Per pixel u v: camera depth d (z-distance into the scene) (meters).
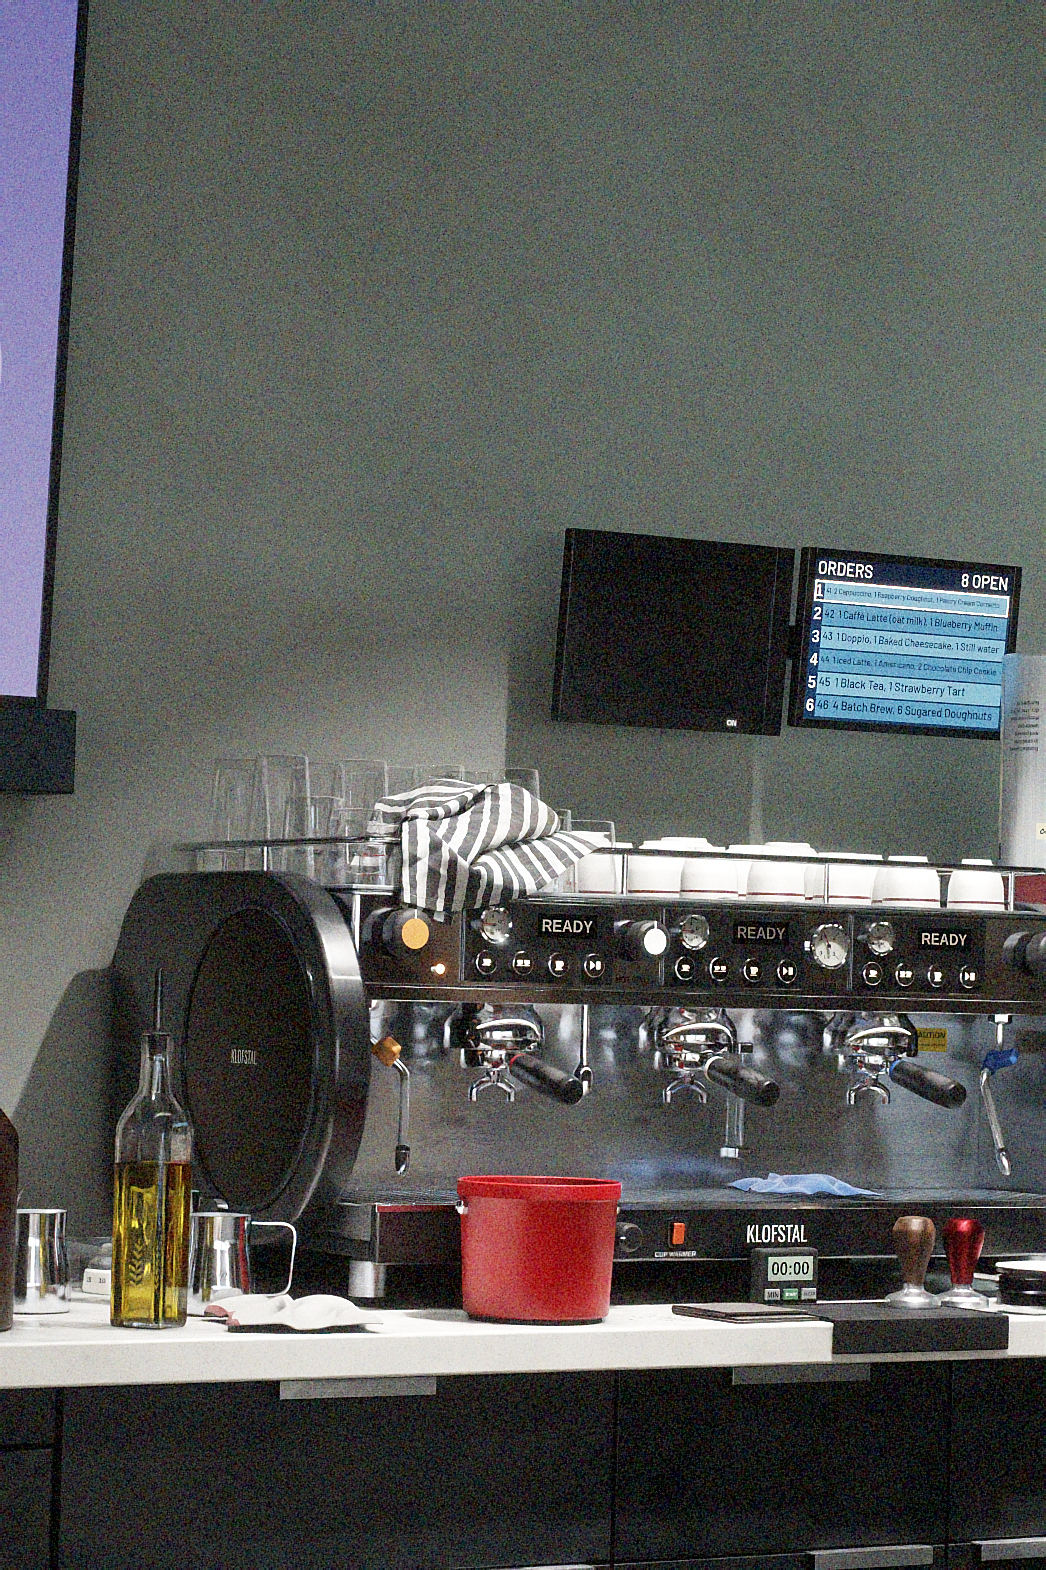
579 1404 3.675
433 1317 3.724
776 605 4.533
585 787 4.569
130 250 4.300
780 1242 3.995
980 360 4.872
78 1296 3.852
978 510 4.864
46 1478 3.406
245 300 4.368
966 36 4.876
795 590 4.724
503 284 4.534
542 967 3.935
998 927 4.224
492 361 4.524
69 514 4.255
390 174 4.464
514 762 4.523
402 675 4.453
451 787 4.023
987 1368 3.910
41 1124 4.218
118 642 4.279
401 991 3.859
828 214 4.764
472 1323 3.671
